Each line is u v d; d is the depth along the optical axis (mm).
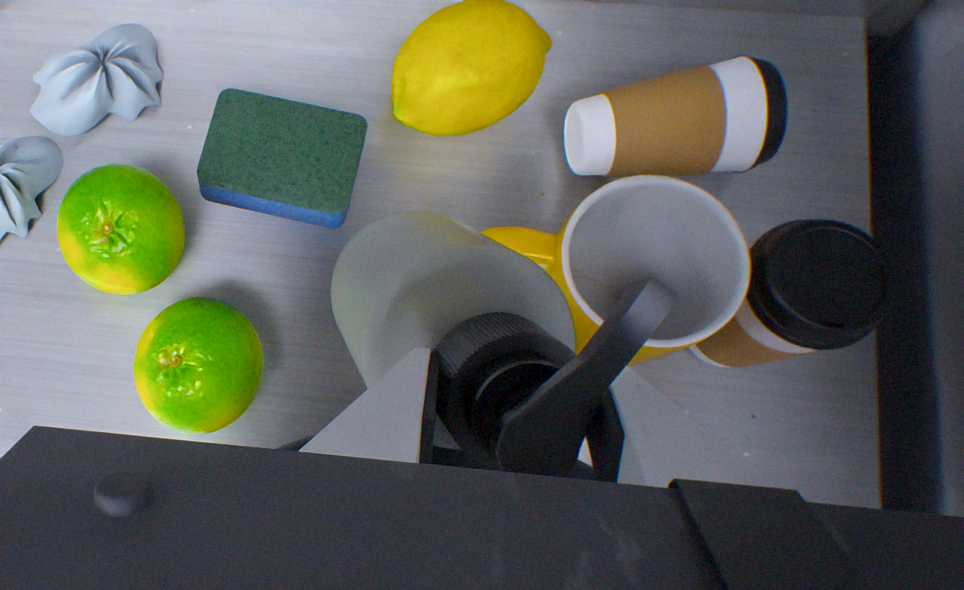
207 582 78
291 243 545
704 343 484
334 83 566
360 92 564
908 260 509
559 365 162
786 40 548
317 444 142
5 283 554
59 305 548
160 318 486
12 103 582
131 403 531
